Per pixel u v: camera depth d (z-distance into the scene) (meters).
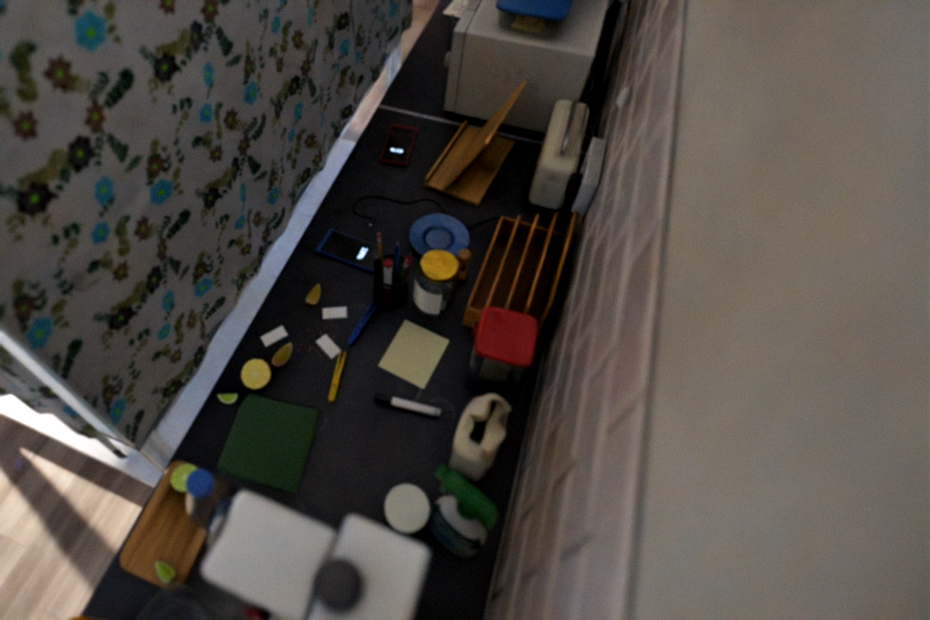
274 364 1.115
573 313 0.923
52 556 1.767
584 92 1.633
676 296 0.466
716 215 0.431
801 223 0.301
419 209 1.382
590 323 0.757
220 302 1.226
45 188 0.686
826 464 0.224
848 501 0.207
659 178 0.616
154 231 0.932
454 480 0.753
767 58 0.425
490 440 0.890
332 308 1.215
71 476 1.915
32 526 1.823
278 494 0.988
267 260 2.152
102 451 1.727
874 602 0.182
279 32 1.132
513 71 1.407
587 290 0.872
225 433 1.058
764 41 0.442
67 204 0.724
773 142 0.368
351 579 0.492
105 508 1.848
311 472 1.009
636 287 0.574
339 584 0.490
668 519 0.352
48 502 1.866
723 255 0.393
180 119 0.909
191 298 1.125
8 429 2.025
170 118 0.884
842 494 0.211
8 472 1.932
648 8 1.175
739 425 0.301
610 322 0.638
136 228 0.872
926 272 0.203
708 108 0.540
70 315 0.808
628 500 0.413
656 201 0.599
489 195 1.401
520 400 1.075
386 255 1.178
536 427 0.951
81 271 0.794
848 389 0.225
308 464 1.017
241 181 1.156
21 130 0.629
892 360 0.206
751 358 0.310
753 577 0.249
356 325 1.189
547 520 0.650
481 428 1.042
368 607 0.488
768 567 0.241
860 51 0.294
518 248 1.284
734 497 0.284
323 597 0.484
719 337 0.359
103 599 0.901
